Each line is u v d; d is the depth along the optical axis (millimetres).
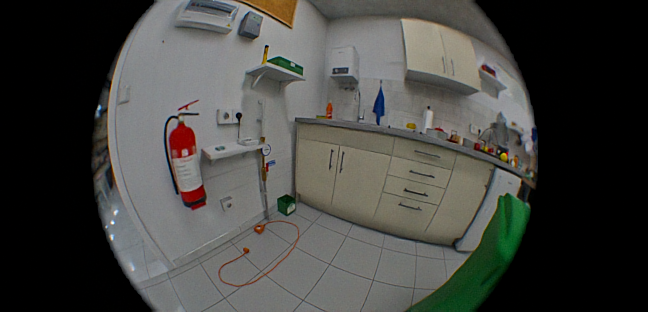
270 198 1209
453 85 697
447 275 400
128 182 192
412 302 339
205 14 262
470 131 757
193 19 227
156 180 367
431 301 161
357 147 987
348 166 1055
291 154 1357
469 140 533
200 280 398
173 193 464
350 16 1114
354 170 1035
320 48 1332
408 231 923
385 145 876
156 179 367
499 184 299
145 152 298
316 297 507
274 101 1012
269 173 1143
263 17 570
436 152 685
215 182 717
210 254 632
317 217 1262
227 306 316
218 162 720
